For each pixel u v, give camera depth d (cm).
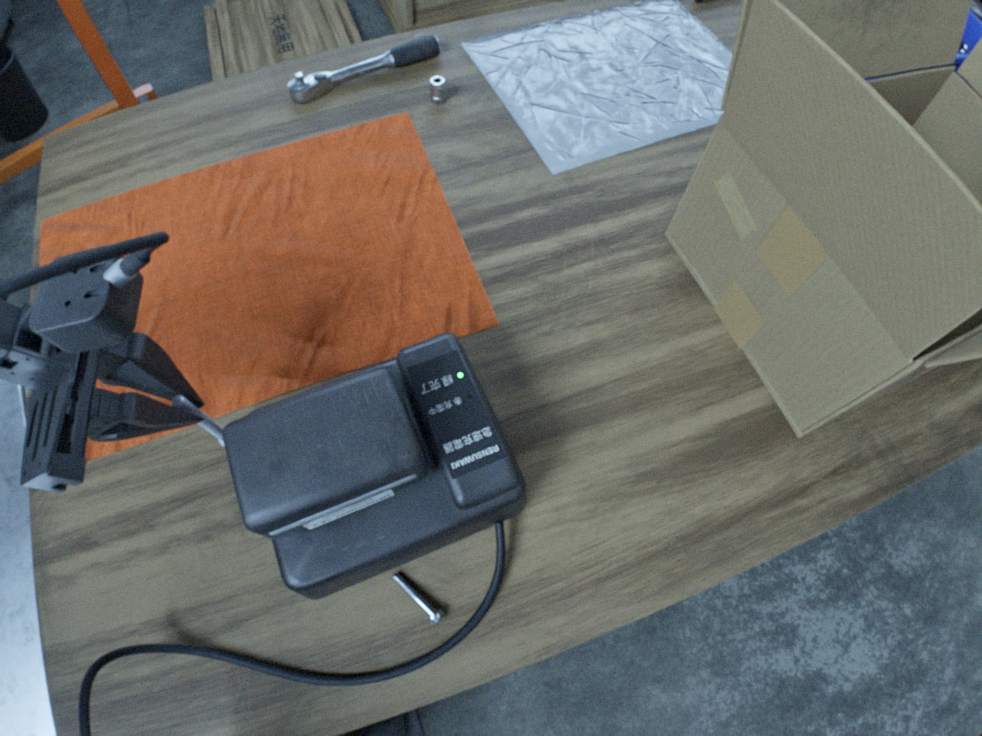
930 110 52.0
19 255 158.7
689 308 52.9
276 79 67.9
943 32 43.3
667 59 69.6
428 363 40.6
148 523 44.0
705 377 49.7
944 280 27.4
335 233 56.7
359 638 40.4
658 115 64.7
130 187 60.2
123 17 215.2
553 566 42.7
